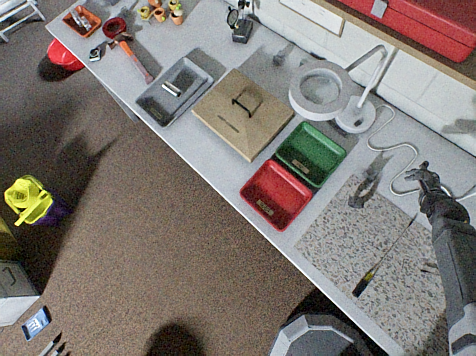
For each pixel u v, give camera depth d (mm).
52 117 2371
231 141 1004
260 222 955
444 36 539
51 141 2284
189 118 1137
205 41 1275
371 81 873
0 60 2690
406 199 928
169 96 1184
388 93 1036
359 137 1025
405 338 793
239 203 987
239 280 1747
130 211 1991
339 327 1398
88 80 2473
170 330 1691
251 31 1265
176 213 1947
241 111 1044
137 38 1330
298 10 1054
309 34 1113
